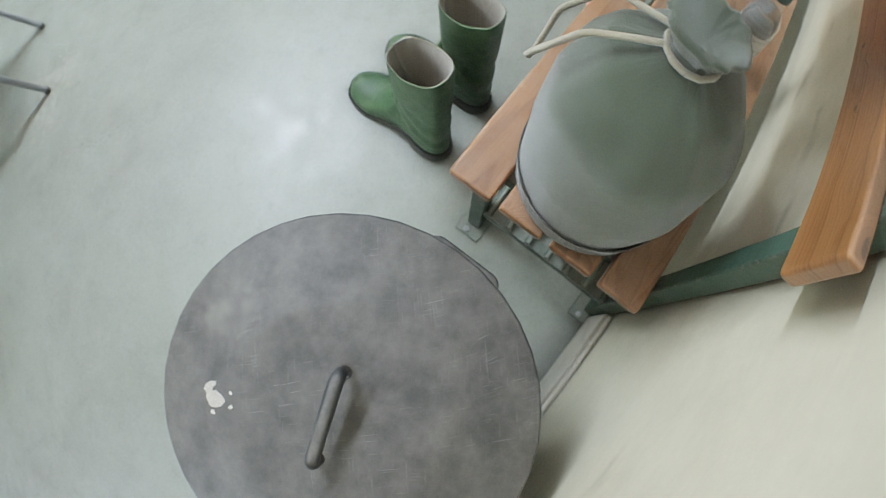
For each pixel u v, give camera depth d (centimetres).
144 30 129.2
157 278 115.9
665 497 36.2
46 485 106.4
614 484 46.8
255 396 53.5
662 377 55.5
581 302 111.6
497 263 114.1
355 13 126.3
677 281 62.3
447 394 53.3
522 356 55.6
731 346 44.0
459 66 100.6
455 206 116.5
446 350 54.4
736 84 38.1
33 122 126.3
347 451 52.0
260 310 55.7
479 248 114.7
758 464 27.8
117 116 124.3
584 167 45.9
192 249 116.8
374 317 54.7
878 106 27.0
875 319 24.1
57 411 110.4
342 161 119.2
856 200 25.6
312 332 54.5
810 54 67.1
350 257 57.1
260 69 124.4
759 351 38.1
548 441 78.6
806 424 25.5
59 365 112.7
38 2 136.6
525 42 123.2
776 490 24.0
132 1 131.9
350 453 52.0
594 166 44.8
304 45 125.1
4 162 124.5
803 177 48.8
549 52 75.0
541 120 50.3
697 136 37.9
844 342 26.5
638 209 46.4
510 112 73.4
